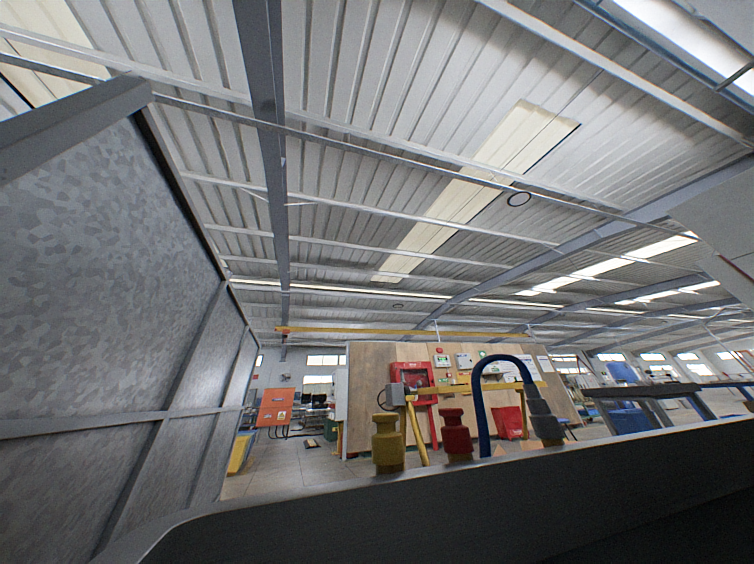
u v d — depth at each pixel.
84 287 0.454
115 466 0.627
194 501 1.321
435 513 0.152
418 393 1.772
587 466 0.201
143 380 0.683
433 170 2.926
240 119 2.287
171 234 0.696
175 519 0.119
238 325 1.610
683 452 0.239
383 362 4.149
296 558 0.124
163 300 0.713
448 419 0.209
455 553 0.143
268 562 0.121
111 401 0.573
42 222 0.367
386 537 0.139
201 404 1.173
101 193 0.455
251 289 5.642
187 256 0.806
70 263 0.420
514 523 0.161
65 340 0.435
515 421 3.966
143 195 0.562
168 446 0.904
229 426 1.856
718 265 0.717
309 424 7.354
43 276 0.381
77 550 0.547
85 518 0.555
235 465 2.810
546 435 0.225
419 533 0.144
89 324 0.478
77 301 0.445
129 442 0.668
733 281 0.687
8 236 0.329
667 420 2.042
